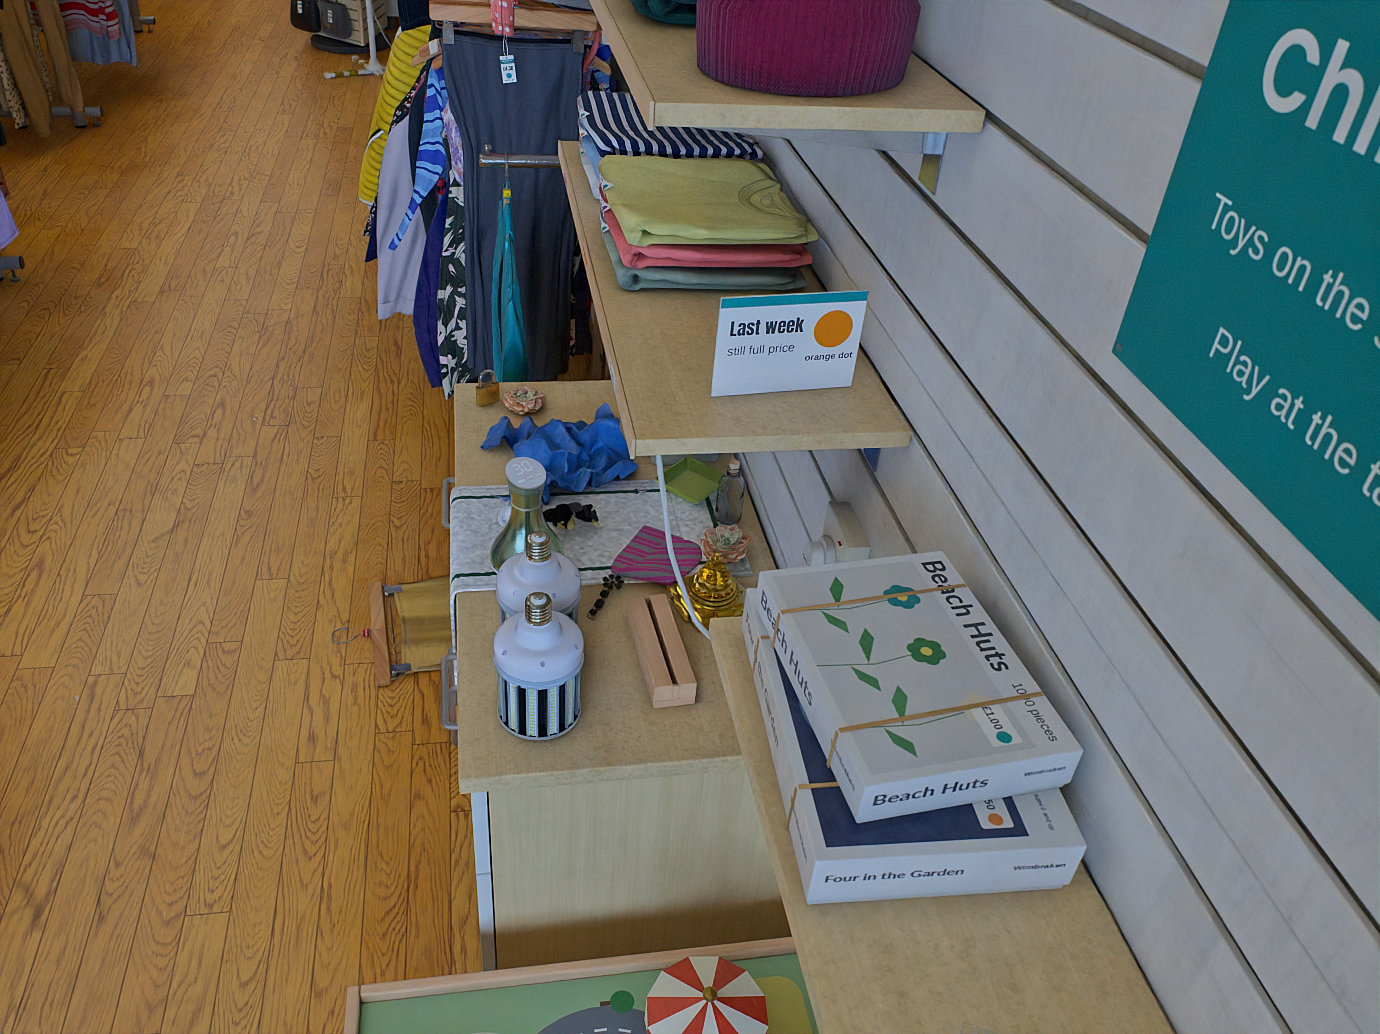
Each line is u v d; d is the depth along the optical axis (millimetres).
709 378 1099
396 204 2953
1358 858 528
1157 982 696
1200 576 638
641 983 1326
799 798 738
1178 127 639
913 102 870
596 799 1275
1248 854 606
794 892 736
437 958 1870
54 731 2204
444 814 2111
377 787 2151
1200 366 618
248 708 2291
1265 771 590
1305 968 566
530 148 2420
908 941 712
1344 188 509
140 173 4654
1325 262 523
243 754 2193
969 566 943
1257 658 593
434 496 2938
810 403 1073
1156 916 694
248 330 3606
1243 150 575
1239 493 601
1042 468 813
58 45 4716
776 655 848
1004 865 724
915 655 800
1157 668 683
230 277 3912
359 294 3874
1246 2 567
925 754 723
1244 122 573
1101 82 714
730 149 1440
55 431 3058
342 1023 1766
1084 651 766
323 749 2218
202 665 2380
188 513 2804
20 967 1801
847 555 1184
